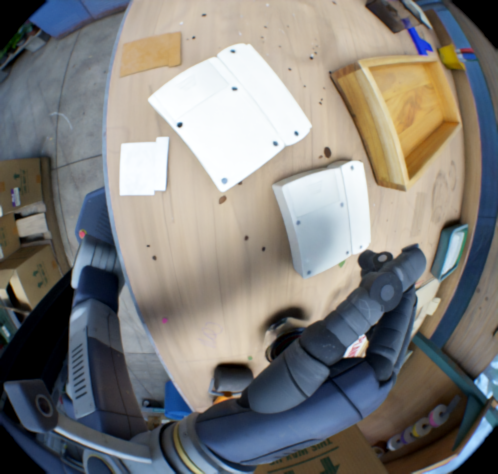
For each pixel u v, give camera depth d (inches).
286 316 9.74
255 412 2.47
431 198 10.19
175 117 4.81
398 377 19.79
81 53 18.89
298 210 6.71
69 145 28.31
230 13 4.23
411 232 10.48
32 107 18.87
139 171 5.94
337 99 6.58
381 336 2.54
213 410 2.87
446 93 5.97
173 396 51.07
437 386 11.66
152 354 52.15
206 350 9.36
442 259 11.77
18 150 21.47
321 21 4.85
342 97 6.58
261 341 10.01
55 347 9.79
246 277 8.34
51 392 5.83
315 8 4.44
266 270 8.46
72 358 4.35
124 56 4.06
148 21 3.56
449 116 7.15
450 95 5.73
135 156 5.72
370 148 7.17
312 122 6.76
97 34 17.74
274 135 5.67
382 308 2.52
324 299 10.03
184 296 7.97
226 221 7.34
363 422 24.16
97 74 24.00
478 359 7.56
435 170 9.52
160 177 6.15
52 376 7.19
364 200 7.30
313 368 2.48
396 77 6.14
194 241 7.30
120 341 6.79
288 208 6.64
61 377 8.45
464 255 12.64
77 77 22.03
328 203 6.91
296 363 2.63
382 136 6.04
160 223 6.76
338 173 6.61
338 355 2.52
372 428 20.84
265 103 5.25
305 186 6.48
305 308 9.88
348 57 5.84
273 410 2.33
